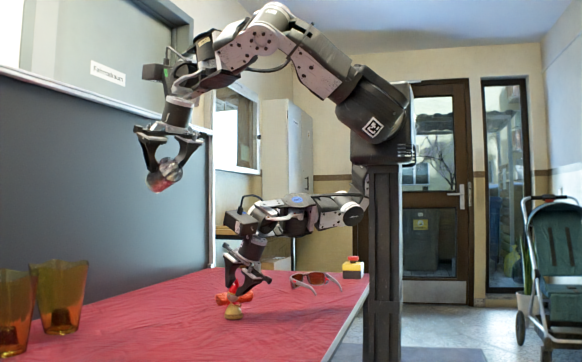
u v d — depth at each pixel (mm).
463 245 3886
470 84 3905
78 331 893
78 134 1126
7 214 904
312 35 679
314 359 756
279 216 1017
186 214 1679
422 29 3540
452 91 3966
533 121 3727
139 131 786
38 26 1474
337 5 3114
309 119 4114
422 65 4042
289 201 1013
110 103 1226
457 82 3950
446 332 3098
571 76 2993
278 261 2893
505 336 2920
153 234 1460
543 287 2377
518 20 3266
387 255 845
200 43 755
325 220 1031
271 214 974
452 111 3976
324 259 4251
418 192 4041
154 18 2209
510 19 3255
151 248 1446
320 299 1239
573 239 2567
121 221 1297
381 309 843
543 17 3182
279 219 975
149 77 845
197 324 980
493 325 3202
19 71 916
